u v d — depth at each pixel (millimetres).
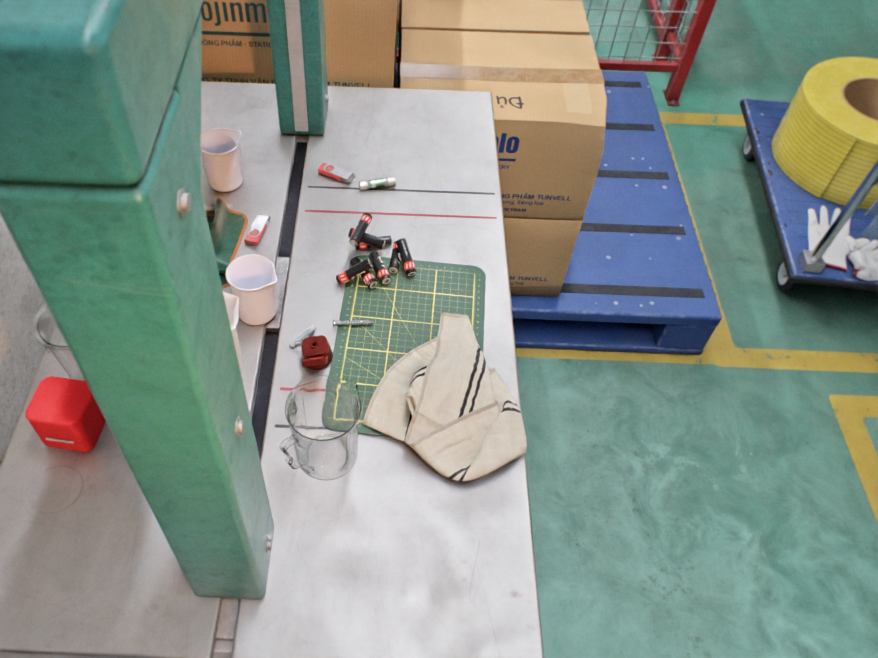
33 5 270
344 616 707
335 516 767
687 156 2309
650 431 1712
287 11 983
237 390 534
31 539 748
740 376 1808
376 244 974
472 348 875
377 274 956
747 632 1443
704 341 1802
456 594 721
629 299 1760
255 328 914
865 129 1844
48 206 322
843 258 1836
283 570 733
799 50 2675
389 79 1325
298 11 983
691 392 1778
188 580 680
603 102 1420
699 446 1690
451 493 785
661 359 1836
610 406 1752
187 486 528
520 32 1571
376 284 948
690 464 1662
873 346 1869
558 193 1514
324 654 686
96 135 292
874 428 1725
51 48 264
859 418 1740
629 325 1871
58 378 795
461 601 717
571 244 1624
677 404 1757
